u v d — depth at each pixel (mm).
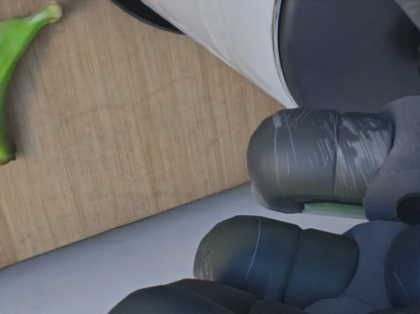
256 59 365
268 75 364
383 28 343
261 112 619
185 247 617
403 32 346
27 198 583
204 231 628
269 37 347
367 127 127
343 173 126
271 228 121
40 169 576
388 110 132
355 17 337
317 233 121
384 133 127
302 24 333
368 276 116
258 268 118
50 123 564
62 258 622
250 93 609
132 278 598
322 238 120
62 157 578
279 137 127
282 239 119
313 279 117
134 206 616
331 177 126
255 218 123
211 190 634
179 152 609
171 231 632
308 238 120
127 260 613
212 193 635
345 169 126
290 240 119
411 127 127
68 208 597
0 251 593
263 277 117
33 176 577
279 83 359
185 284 107
